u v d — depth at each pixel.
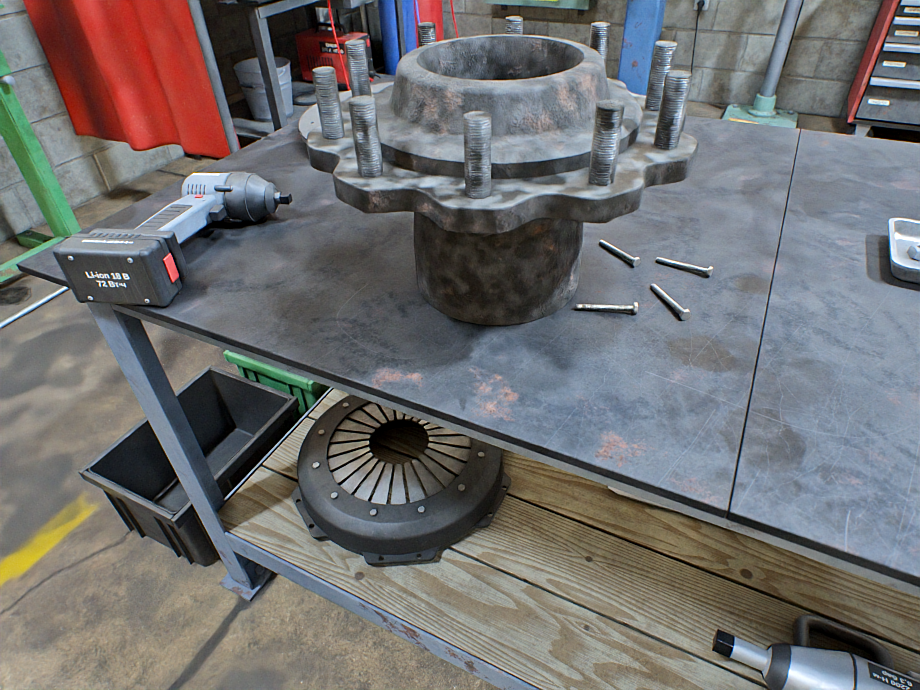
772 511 0.467
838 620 1.016
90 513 1.506
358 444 1.233
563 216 0.489
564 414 0.553
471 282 0.628
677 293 0.696
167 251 0.697
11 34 2.429
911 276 0.689
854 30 3.180
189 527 1.284
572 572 1.097
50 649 1.247
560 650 0.991
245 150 1.080
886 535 0.448
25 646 1.254
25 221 2.667
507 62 0.644
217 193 0.825
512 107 0.504
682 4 3.462
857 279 0.706
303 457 1.228
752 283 0.707
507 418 0.552
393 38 3.717
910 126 2.918
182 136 2.508
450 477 1.174
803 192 0.883
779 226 0.808
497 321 0.654
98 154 2.880
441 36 3.985
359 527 1.098
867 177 0.915
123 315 0.912
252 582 1.340
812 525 0.456
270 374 1.585
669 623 1.020
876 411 0.544
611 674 0.960
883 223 0.806
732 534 1.146
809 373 0.585
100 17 2.277
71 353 2.003
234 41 3.407
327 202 0.908
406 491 1.247
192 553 1.350
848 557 0.440
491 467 1.193
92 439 1.700
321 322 0.674
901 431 0.525
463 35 4.148
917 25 2.680
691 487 0.486
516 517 1.191
